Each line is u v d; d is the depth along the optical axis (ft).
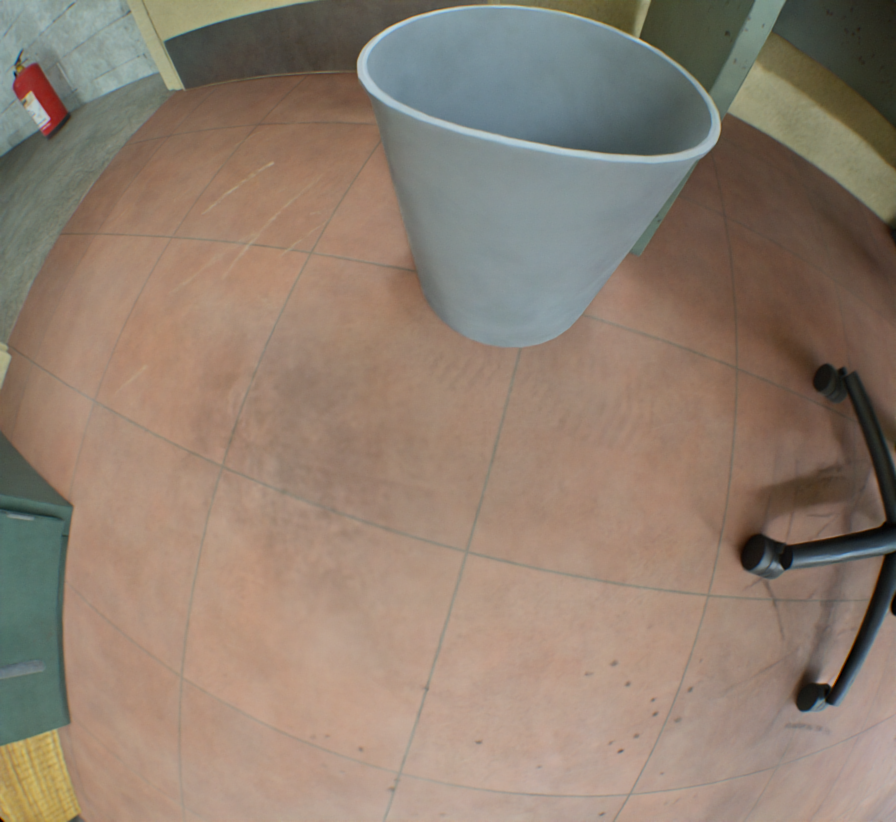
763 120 2.103
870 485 1.394
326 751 1.057
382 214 1.688
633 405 1.473
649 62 0.790
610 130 1.104
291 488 1.348
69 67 1.772
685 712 1.123
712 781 0.985
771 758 0.985
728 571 1.295
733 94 0.753
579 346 1.531
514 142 0.555
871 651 1.108
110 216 1.748
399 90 0.900
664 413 1.468
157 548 1.243
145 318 1.526
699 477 1.401
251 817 0.878
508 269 0.973
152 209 1.739
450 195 0.767
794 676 1.129
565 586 1.285
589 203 0.694
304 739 1.066
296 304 1.550
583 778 1.044
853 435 1.471
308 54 1.901
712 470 1.409
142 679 1.050
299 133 1.884
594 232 0.805
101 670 1.018
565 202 0.696
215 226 1.677
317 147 1.837
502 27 0.862
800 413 1.492
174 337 1.499
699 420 1.465
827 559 1.023
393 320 1.537
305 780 0.998
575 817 0.973
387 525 1.329
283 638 1.190
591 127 1.152
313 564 1.277
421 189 0.811
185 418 1.400
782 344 1.589
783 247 1.785
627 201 0.702
